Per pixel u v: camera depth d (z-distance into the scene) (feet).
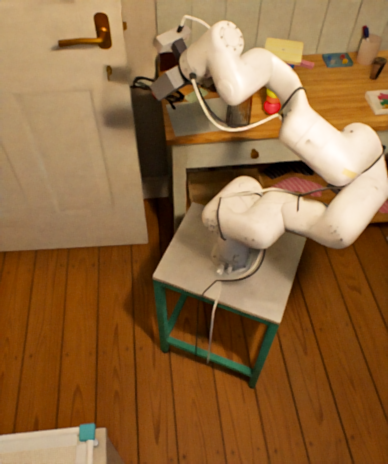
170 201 7.291
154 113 6.085
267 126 4.702
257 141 4.818
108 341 5.852
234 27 2.771
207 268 4.299
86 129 4.986
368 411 5.313
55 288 6.341
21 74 4.365
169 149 6.378
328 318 6.058
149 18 5.026
